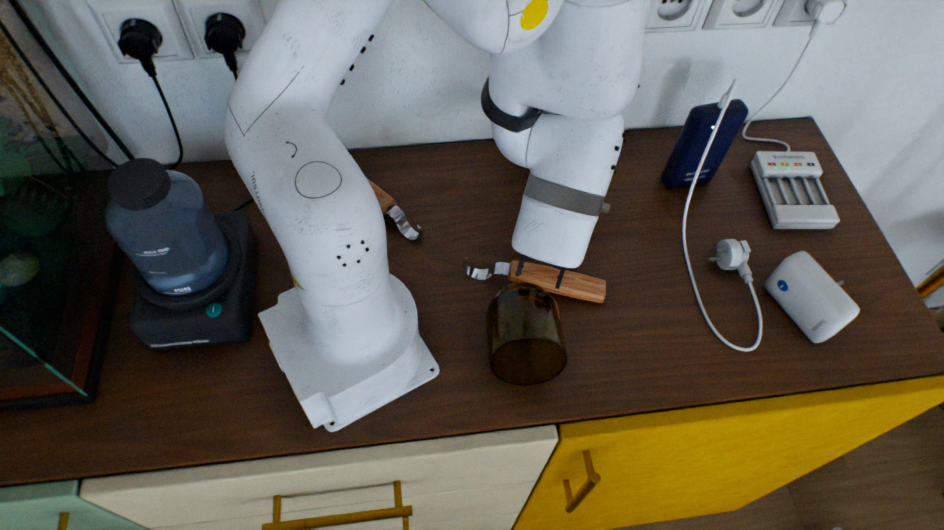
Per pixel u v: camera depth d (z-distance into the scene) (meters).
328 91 0.493
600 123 0.557
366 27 0.472
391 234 0.747
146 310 0.614
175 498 0.616
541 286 0.692
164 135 0.761
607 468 0.750
